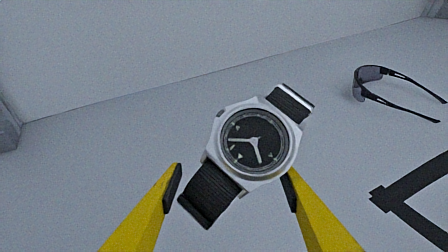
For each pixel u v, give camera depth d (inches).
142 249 3.28
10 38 15.67
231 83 21.78
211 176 4.31
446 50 24.82
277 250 10.32
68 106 19.41
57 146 16.22
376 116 17.04
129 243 3.17
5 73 16.46
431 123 16.17
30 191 13.37
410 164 13.54
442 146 14.50
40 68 17.20
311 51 26.28
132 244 3.15
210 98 19.99
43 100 18.35
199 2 19.84
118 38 18.54
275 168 4.15
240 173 4.13
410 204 11.63
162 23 19.40
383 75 21.51
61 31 16.66
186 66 22.16
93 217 11.95
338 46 27.00
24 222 11.89
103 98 20.33
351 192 12.35
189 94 20.65
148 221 3.56
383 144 14.87
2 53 15.88
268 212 11.71
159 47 20.24
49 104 18.69
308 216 3.49
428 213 11.25
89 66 18.62
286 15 24.17
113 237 3.28
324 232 3.19
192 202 4.64
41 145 16.38
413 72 21.71
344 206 11.76
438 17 32.53
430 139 15.00
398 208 11.50
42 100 18.32
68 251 10.67
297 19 25.00
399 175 13.00
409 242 10.28
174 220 11.62
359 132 15.83
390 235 10.53
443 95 18.65
